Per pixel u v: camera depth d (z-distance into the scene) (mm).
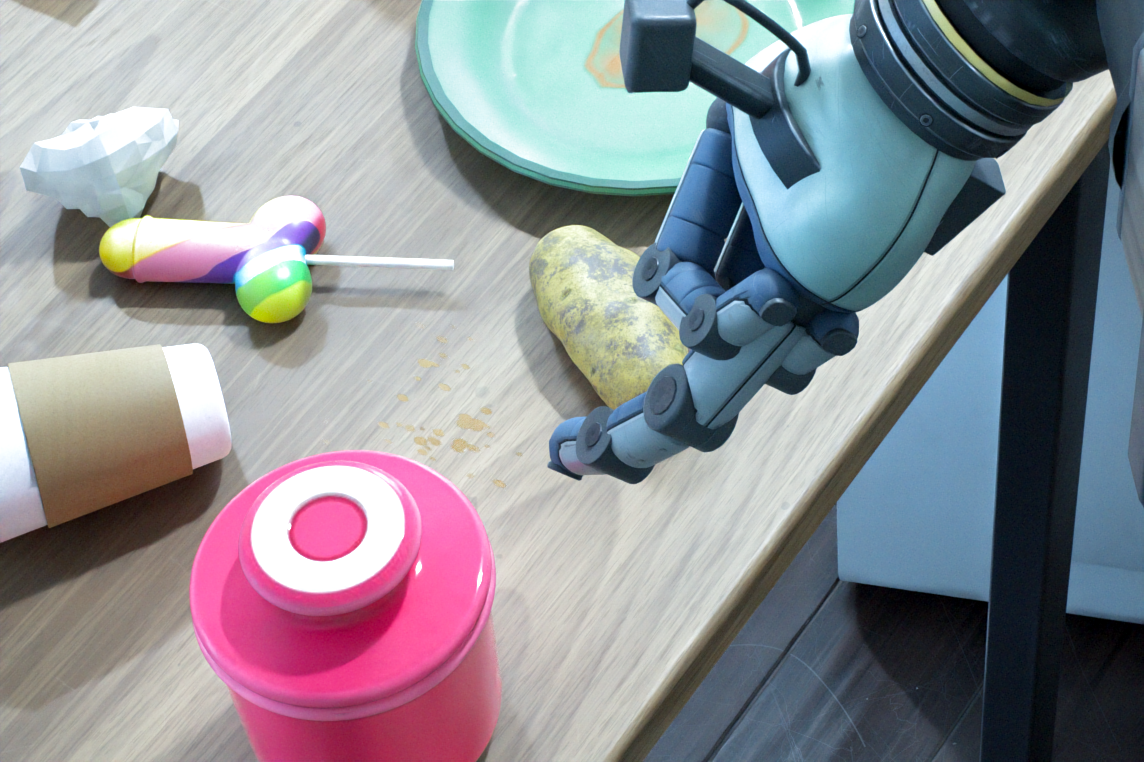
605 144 1112
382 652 863
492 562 894
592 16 1160
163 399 990
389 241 1096
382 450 1030
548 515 1004
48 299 1092
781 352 762
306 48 1170
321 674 861
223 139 1140
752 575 983
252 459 1032
